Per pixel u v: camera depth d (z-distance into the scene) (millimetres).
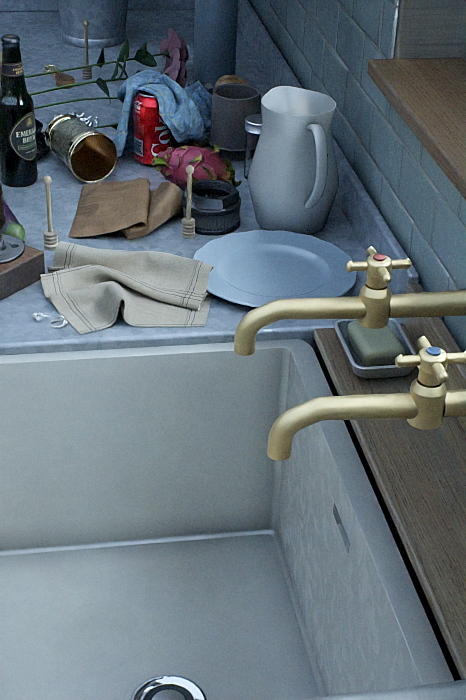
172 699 1473
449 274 1511
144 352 1572
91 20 2517
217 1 2256
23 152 1920
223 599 1626
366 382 1502
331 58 2008
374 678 1267
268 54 2397
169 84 2019
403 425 1426
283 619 1598
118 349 1576
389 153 1722
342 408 1157
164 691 1483
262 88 2379
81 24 2524
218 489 1696
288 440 1165
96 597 1622
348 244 1820
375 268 1303
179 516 1709
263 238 1796
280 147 1765
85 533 1697
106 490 1666
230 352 1587
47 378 1562
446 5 1672
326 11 2023
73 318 1604
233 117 2021
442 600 1179
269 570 1678
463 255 1453
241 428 1650
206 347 1588
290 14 2287
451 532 1265
